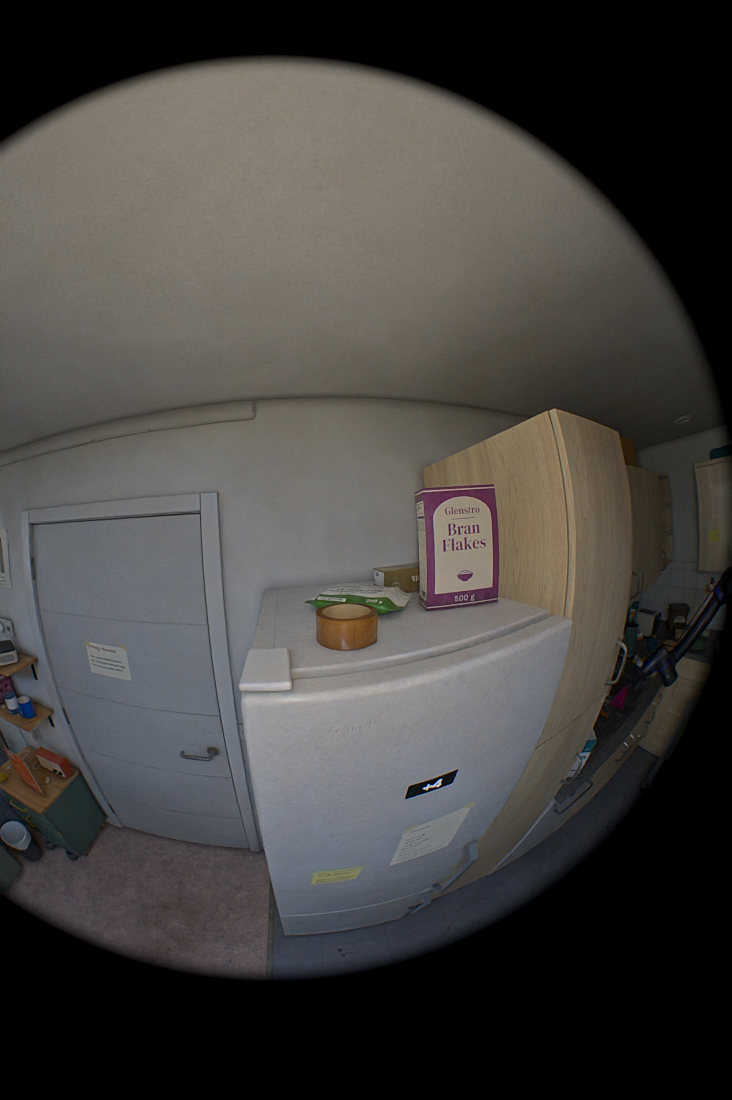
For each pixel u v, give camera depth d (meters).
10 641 0.825
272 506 0.881
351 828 0.228
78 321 0.386
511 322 0.375
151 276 0.331
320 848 0.225
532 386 0.619
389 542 0.865
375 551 0.865
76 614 0.877
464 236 0.208
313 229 0.263
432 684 0.244
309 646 0.379
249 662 0.313
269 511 0.880
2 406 0.578
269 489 0.884
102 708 0.850
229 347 0.594
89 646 0.867
